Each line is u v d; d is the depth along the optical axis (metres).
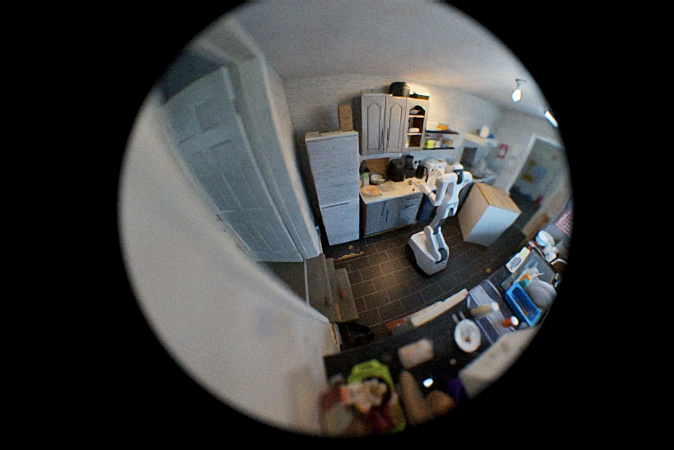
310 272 1.590
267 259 1.671
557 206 1.178
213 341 0.127
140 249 0.073
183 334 0.089
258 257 1.642
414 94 1.321
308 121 1.535
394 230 2.529
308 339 0.532
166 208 0.120
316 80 1.248
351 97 1.455
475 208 1.949
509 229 2.111
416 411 0.291
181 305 0.105
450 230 2.369
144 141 0.076
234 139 0.703
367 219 2.072
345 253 2.183
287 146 1.096
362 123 1.421
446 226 2.460
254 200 1.037
